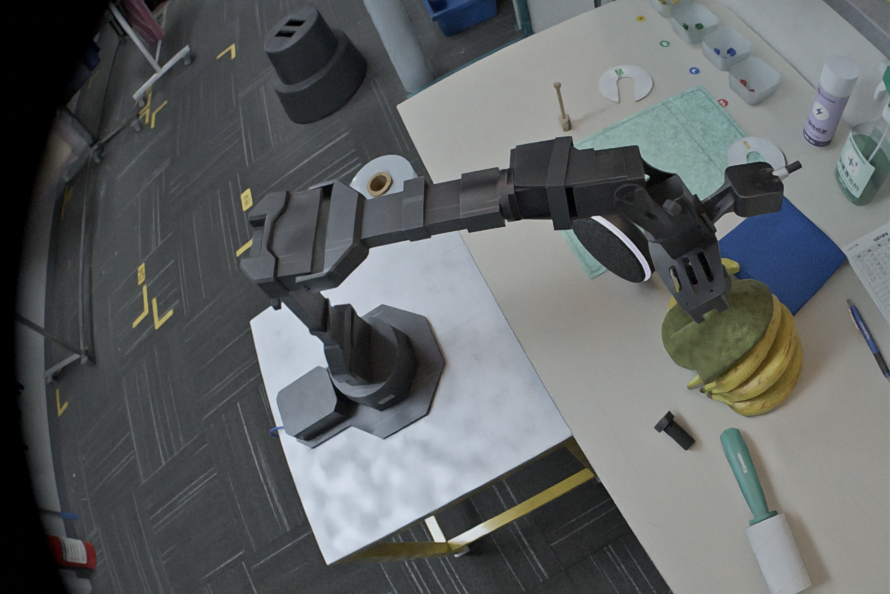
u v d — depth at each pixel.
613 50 0.962
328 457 0.817
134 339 1.714
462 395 0.848
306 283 0.448
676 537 0.711
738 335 0.654
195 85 2.177
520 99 0.928
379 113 1.986
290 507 1.527
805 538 0.706
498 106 0.925
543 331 0.798
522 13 1.865
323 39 1.764
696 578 0.694
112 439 1.575
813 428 0.751
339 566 1.475
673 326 0.763
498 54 0.967
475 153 0.894
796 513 0.717
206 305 1.750
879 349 0.784
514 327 0.800
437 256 0.920
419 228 0.458
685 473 0.736
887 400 0.761
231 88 2.127
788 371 0.744
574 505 1.543
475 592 1.464
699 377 0.732
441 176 0.882
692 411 0.761
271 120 2.022
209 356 1.686
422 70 1.926
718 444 0.747
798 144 0.892
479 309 0.890
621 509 0.723
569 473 1.570
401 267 0.916
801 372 0.775
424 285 0.904
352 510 0.791
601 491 1.555
